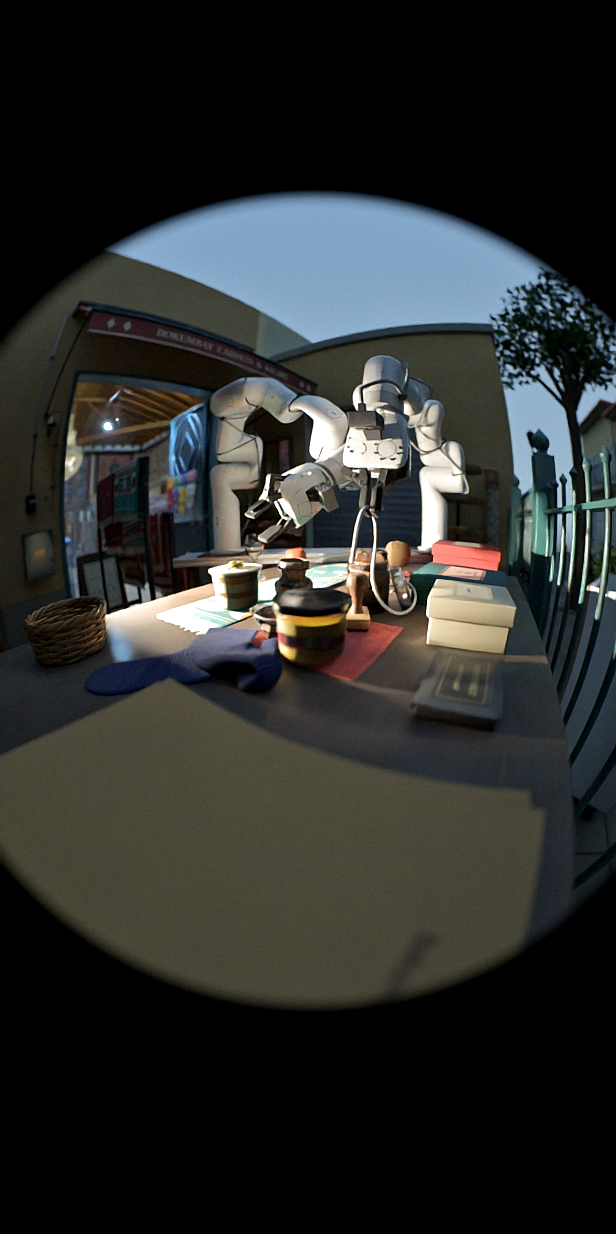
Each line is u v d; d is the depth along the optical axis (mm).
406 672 316
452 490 971
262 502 532
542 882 64
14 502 1371
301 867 86
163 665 317
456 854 82
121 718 173
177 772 135
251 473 978
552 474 662
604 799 465
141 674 288
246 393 618
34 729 171
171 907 56
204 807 115
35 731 169
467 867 74
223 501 973
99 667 308
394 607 537
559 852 77
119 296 1298
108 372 1720
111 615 504
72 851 63
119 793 110
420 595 546
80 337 1252
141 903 53
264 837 101
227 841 97
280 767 147
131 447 9300
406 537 3171
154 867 74
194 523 3669
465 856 80
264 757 154
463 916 50
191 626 444
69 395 1484
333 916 62
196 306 2139
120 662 317
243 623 469
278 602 316
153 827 95
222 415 726
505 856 72
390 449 407
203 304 2199
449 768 176
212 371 2777
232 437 852
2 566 1377
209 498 3472
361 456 427
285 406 620
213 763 146
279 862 88
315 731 229
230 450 880
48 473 1599
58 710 210
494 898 53
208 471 3386
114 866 66
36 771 99
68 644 300
